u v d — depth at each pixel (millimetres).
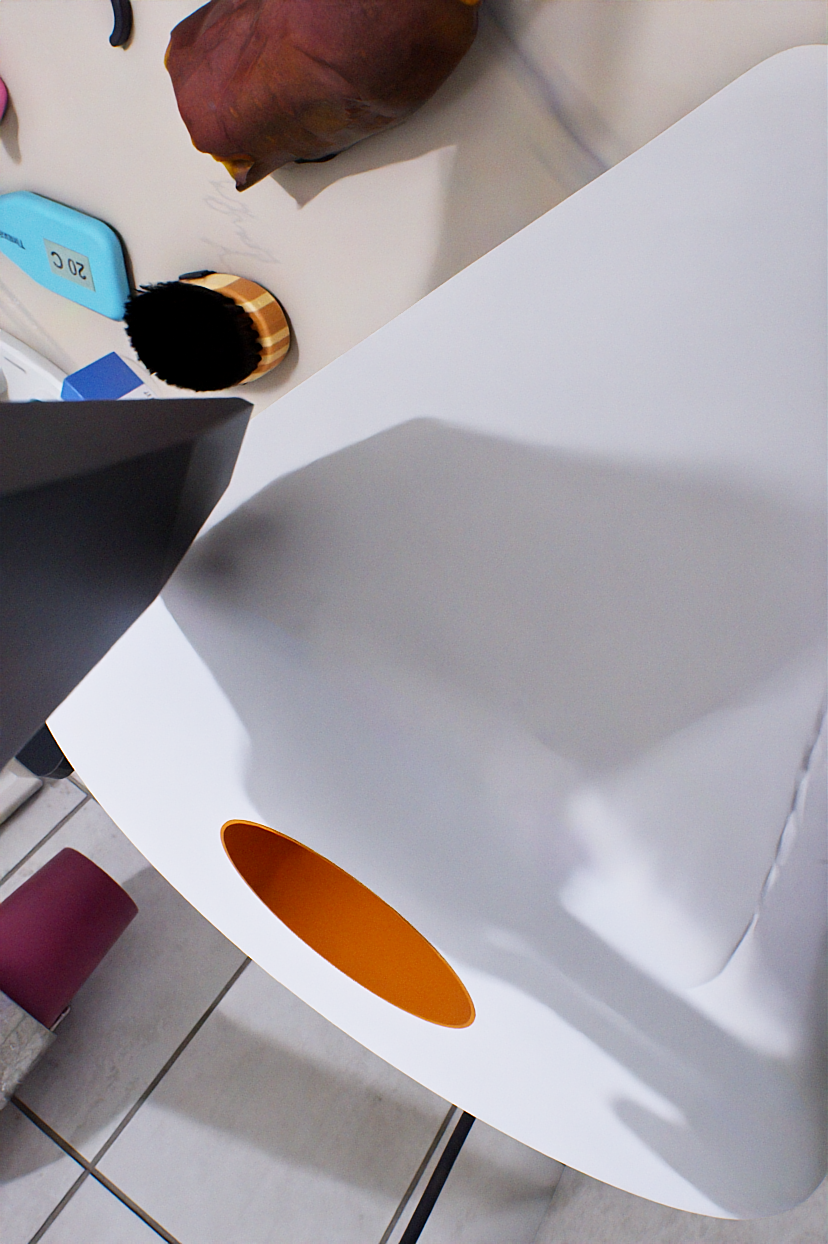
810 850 69
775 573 80
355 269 370
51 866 395
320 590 66
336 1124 428
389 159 324
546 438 82
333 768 74
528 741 59
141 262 449
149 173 402
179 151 382
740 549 79
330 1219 402
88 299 475
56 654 53
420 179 322
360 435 84
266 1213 398
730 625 73
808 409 97
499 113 288
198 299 397
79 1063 419
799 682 75
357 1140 425
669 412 88
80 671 60
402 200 333
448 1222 412
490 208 314
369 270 366
